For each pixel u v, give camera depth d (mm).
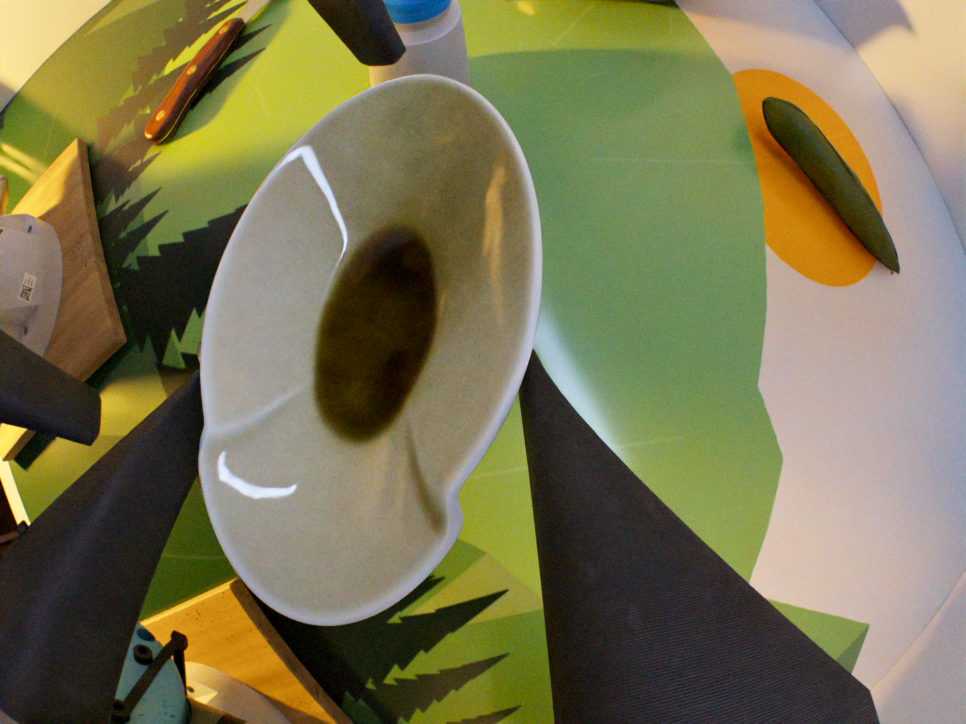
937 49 181
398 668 241
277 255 102
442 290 106
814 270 265
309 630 239
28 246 188
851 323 266
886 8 206
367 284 109
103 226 242
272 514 91
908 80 243
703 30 271
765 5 279
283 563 86
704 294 259
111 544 57
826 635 255
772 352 260
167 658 103
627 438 253
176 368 242
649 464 253
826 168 236
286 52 254
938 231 279
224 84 251
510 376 85
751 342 260
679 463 254
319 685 235
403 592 80
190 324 244
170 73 249
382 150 106
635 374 255
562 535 56
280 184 100
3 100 227
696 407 256
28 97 240
